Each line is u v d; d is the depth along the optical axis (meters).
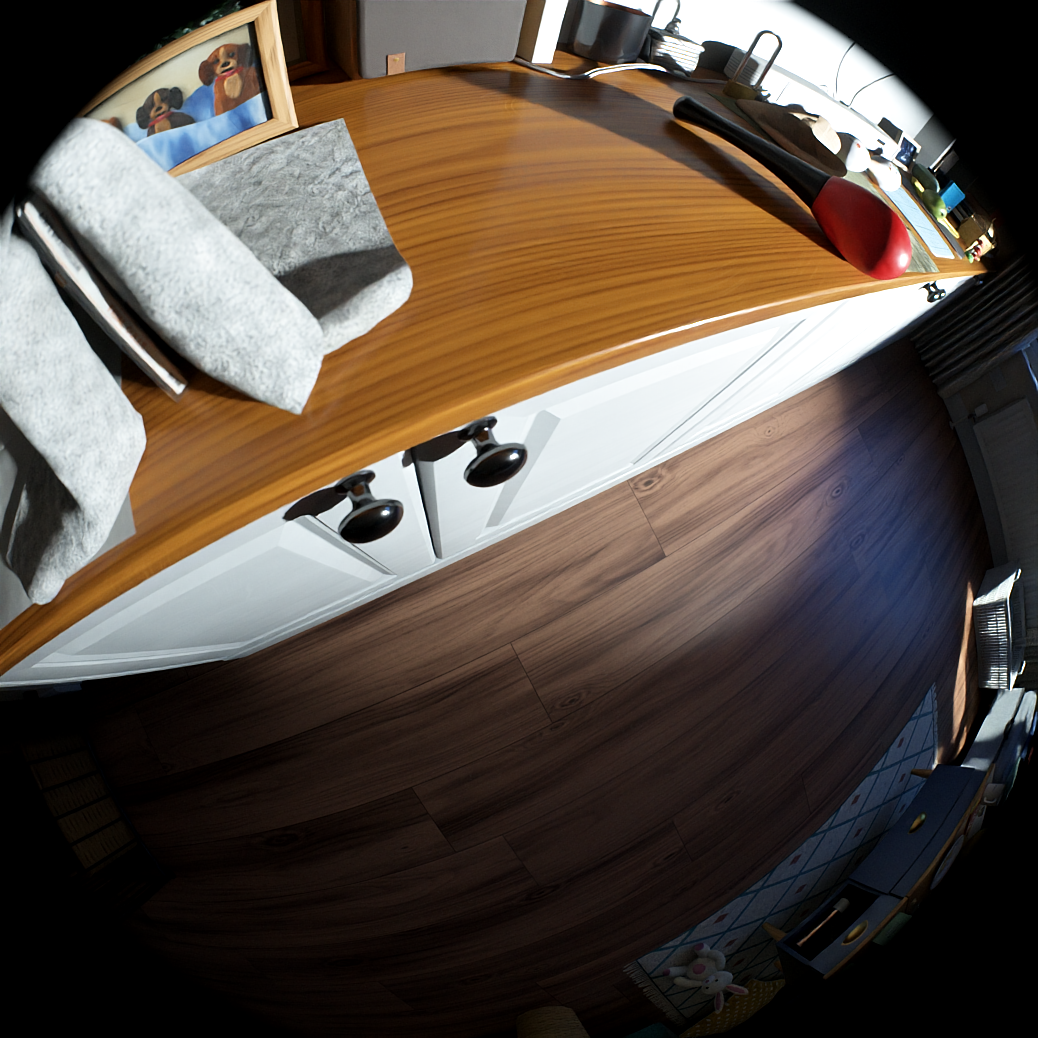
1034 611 0.820
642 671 0.882
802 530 1.009
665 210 0.204
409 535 0.435
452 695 0.828
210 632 0.408
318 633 0.820
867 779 0.865
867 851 0.798
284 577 0.349
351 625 0.833
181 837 0.635
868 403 1.169
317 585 0.455
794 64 0.290
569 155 0.207
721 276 0.196
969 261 0.418
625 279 0.185
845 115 0.319
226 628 0.432
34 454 0.125
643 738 0.849
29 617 0.112
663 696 0.874
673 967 0.660
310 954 0.594
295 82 0.216
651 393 0.351
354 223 0.171
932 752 0.912
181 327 0.096
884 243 0.178
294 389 0.137
